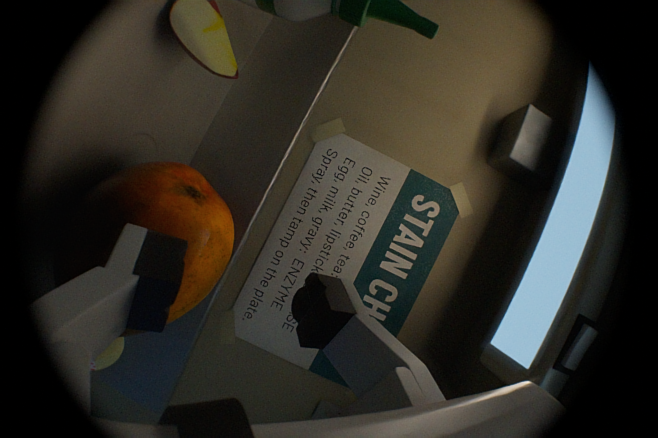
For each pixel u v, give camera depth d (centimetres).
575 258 20.4
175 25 17.0
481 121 35.2
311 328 7.8
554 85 35.6
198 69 24.1
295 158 34.5
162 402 31.2
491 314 32.7
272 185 31.9
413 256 34.8
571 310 19.1
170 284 5.2
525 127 30.3
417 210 34.8
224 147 31.5
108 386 33.7
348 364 7.7
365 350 7.4
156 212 15.8
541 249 24.7
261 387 34.4
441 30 35.1
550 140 30.4
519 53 35.5
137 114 19.8
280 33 31.6
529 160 30.3
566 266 21.0
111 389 33.7
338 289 8.2
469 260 35.2
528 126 30.3
